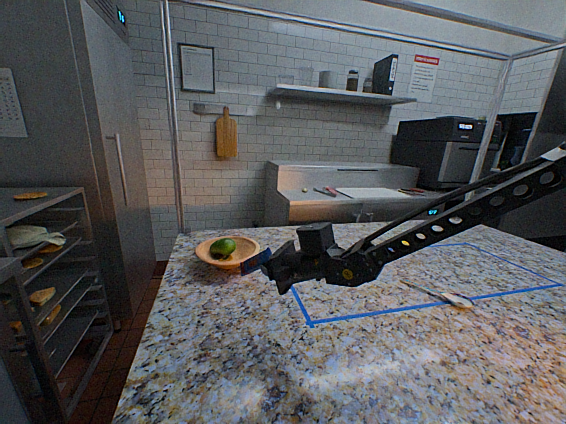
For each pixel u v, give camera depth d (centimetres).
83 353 139.7
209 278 82.9
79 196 113.6
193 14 167.3
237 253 97.0
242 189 214.8
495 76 243.4
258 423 41.4
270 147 209.4
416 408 44.8
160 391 45.8
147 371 49.5
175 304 69.4
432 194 179.5
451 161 180.6
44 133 110.5
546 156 29.6
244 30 177.8
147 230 188.3
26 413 75.9
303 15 102.4
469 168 187.1
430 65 222.2
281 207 163.7
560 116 155.5
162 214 204.4
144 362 51.4
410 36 116.4
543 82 209.7
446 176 183.8
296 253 51.6
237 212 220.3
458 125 174.4
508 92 235.5
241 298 73.4
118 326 154.2
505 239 131.2
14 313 88.8
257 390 46.9
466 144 179.2
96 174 121.5
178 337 58.2
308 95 193.9
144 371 49.4
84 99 110.6
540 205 178.0
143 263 175.0
